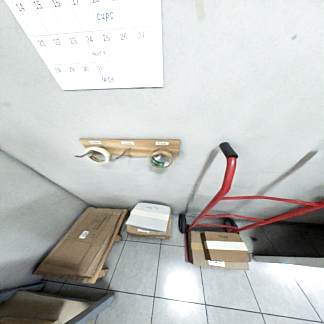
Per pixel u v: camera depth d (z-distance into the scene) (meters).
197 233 0.811
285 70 0.232
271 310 0.618
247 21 0.189
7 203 0.569
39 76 0.280
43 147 0.495
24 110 0.358
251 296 0.663
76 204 0.983
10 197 0.578
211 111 0.310
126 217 1.108
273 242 0.910
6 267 0.580
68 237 0.813
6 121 0.400
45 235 0.753
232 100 0.284
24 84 0.297
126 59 0.238
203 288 0.696
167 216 0.766
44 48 0.236
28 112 0.363
